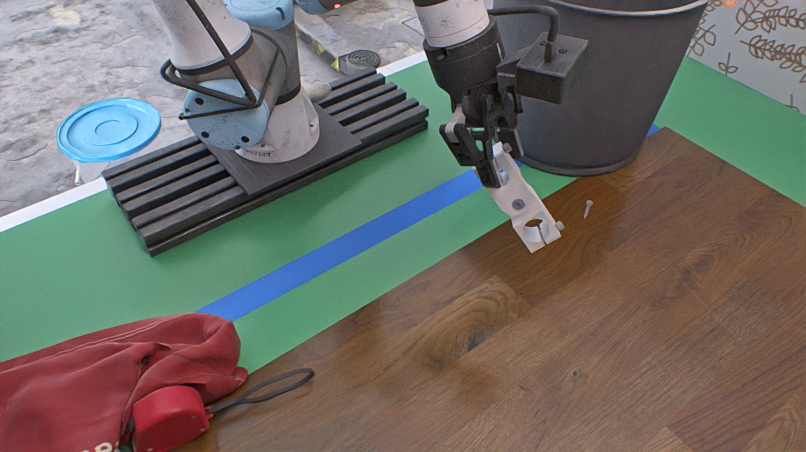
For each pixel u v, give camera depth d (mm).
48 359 672
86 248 797
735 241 828
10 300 737
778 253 815
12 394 643
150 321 715
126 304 737
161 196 812
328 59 2472
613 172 922
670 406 656
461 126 600
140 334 704
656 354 701
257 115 660
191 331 702
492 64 592
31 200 1934
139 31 2680
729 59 1106
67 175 2019
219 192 826
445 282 768
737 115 1037
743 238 832
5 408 631
